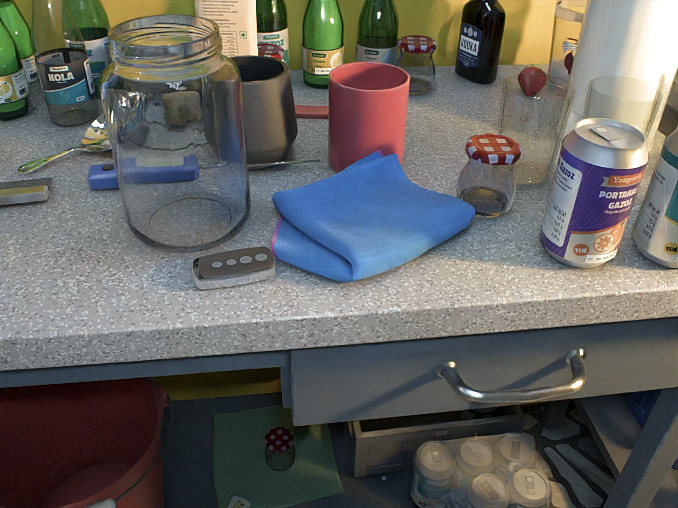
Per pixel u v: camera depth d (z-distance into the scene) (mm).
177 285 504
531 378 604
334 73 634
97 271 516
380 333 498
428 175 657
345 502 1071
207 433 1182
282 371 581
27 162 665
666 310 528
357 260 496
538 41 945
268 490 1086
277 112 624
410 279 516
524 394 548
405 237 527
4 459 954
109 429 1078
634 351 602
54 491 1068
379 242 516
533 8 914
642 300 516
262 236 561
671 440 707
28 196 589
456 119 773
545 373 602
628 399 1245
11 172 647
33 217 579
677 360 620
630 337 588
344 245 508
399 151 646
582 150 477
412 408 607
